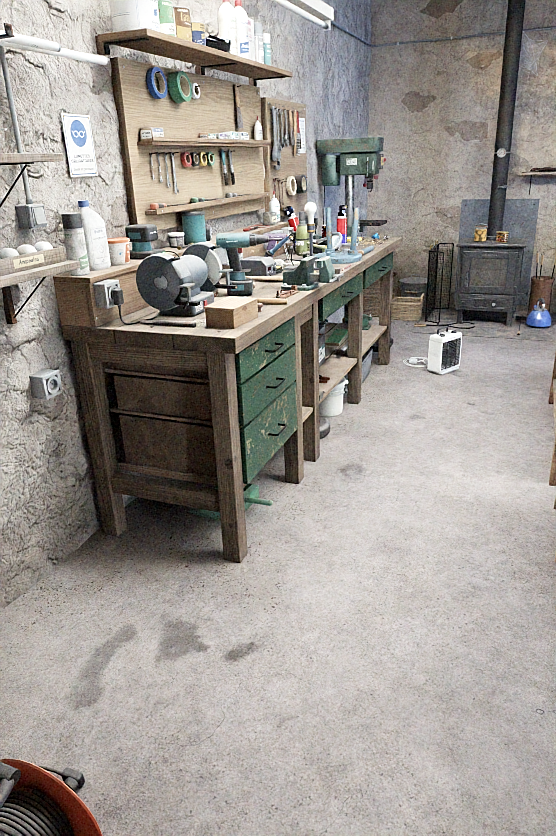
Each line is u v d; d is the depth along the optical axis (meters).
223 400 2.058
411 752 1.555
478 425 3.400
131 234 2.385
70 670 1.847
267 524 2.551
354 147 4.291
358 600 2.094
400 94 5.484
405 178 5.731
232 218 3.363
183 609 2.082
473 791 1.454
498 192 5.140
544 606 2.034
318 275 2.578
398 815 1.407
